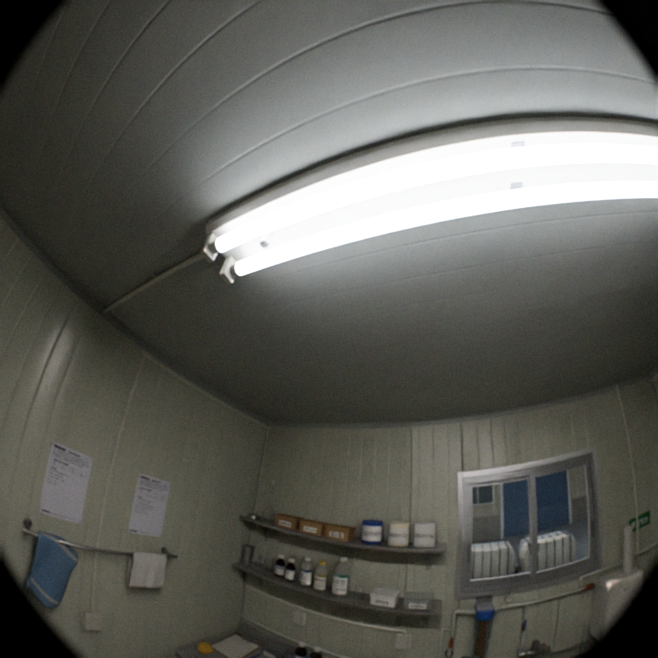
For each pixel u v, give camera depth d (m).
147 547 0.840
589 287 0.495
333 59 0.268
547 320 0.637
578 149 0.219
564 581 0.639
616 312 0.536
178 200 0.475
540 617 0.594
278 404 1.554
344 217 0.449
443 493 1.261
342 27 0.230
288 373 1.132
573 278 0.490
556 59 0.177
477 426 1.371
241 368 1.163
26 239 0.533
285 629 1.078
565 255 0.445
